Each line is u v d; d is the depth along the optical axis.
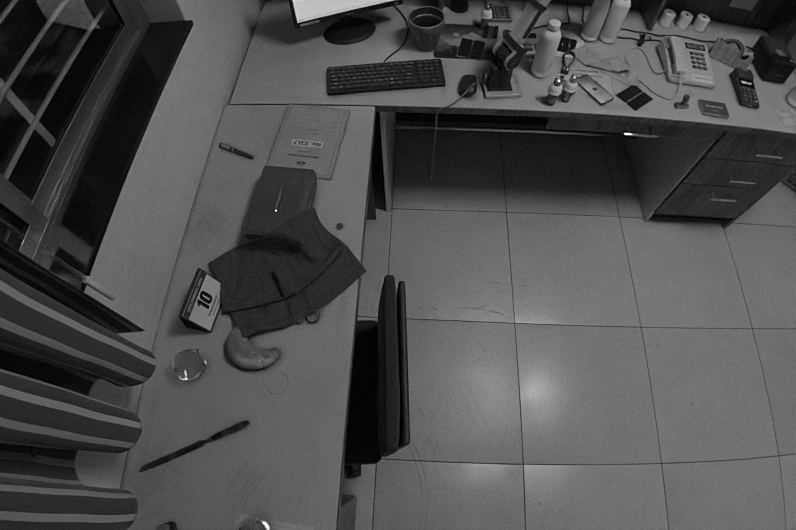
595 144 2.427
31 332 0.593
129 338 1.068
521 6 1.807
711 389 1.814
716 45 1.624
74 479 0.803
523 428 1.771
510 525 1.610
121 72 1.143
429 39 1.606
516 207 2.246
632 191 2.283
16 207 0.830
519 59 1.444
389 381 0.988
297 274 1.253
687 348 1.900
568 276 2.070
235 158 1.455
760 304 1.983
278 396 1.108
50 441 0.641
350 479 1.696
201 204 1.374
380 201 2.276
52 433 0.634
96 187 0.973
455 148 2.424
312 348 1.163
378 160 2.395
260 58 1.678
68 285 0.737
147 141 1.113
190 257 1.291
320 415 1.087
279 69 1.646
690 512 1.597
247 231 1.235
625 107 1.537
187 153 1.330
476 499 1.656
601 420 1.775
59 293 0.770
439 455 1.731
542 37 1.462
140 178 1.093
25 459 0.696
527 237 2.167
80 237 0.913
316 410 1.092
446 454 1.733
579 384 1.845
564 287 2.045
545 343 1.928
